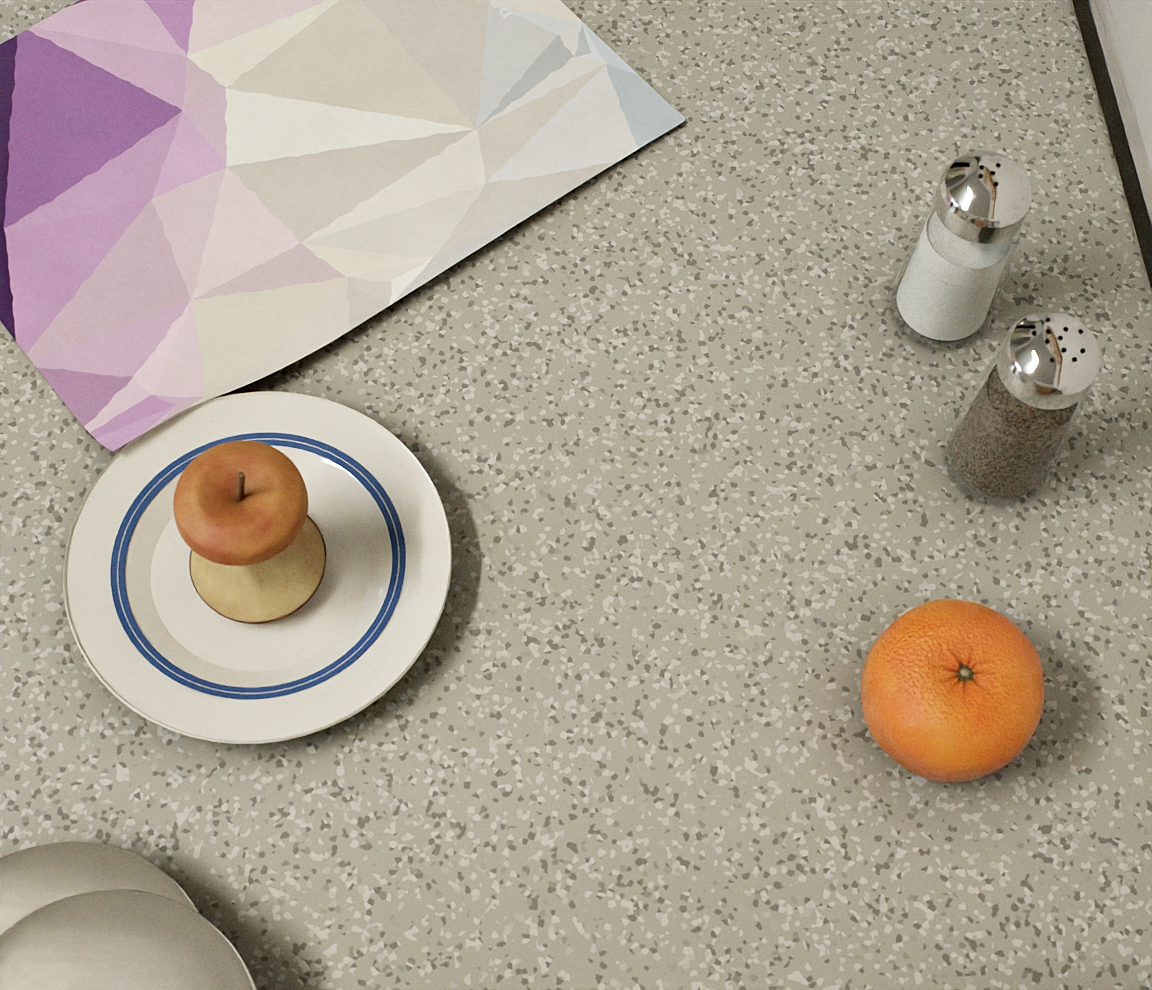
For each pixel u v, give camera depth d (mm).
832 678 632
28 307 694
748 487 666
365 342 690
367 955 586
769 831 607
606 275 706
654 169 730
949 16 770
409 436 672
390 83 747
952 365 691
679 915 593
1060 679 634
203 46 754
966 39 765
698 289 704
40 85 743
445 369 686
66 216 713
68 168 724
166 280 700
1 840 600
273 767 614
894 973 586
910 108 747
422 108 741
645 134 736
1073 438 678
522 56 755
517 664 632
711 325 697
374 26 760
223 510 585
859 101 748
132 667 616
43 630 634
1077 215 724
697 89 749
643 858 602
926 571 652
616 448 672
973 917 595
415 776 613
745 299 703
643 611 642
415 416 676
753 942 590
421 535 640
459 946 587
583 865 600
